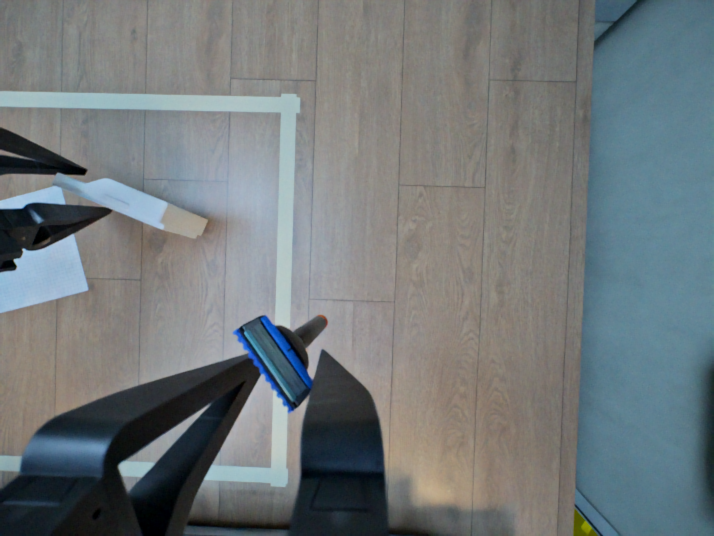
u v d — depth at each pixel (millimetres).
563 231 354
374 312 358
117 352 363
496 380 357
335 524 51
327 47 355
